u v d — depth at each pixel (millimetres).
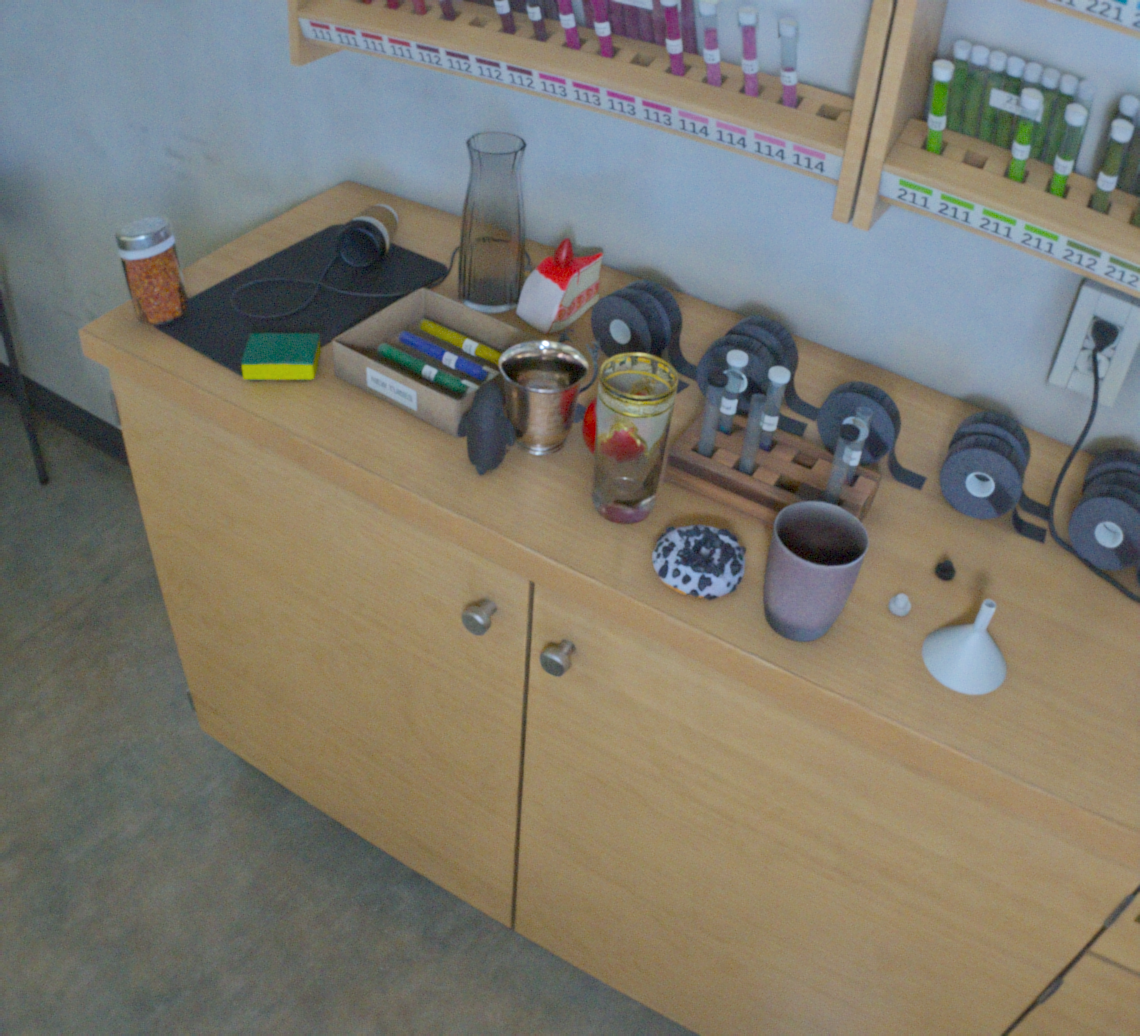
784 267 1266
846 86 1082
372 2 1226
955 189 949
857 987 1141
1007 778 831
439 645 1195
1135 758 845
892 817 955
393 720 1350
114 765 1815
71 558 2188
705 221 1289
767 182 1215
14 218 2143
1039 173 948
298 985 1545
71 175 1942
